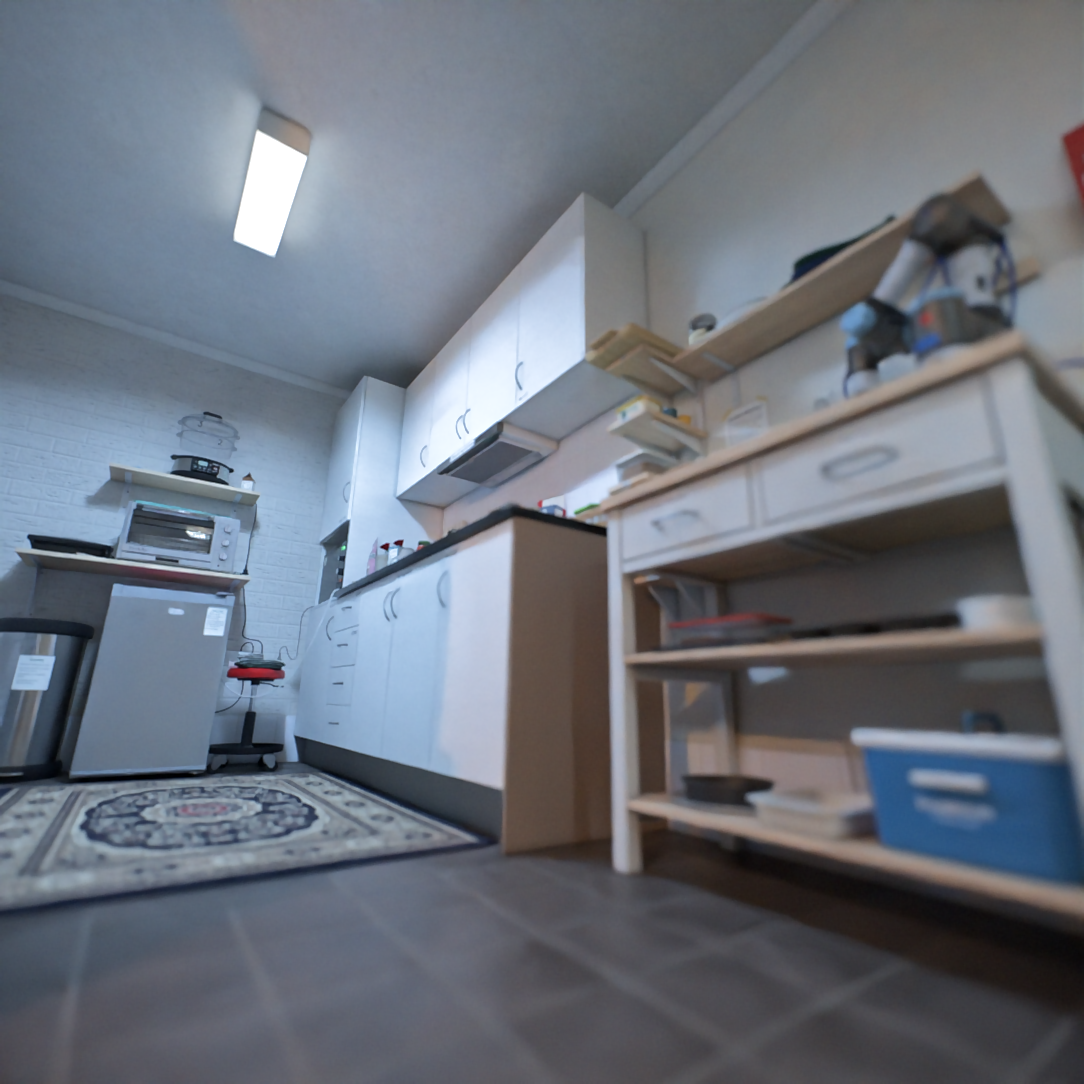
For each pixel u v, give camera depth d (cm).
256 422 350.6
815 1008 69.8
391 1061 57.9
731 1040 62.6
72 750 267.8
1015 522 106.5
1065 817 70.7
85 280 287.5
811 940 89.8
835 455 99.9
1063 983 77.2
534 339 221.7
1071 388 90.7
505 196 235.1
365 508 315.3
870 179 150.0
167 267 277.7
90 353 307.6
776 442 108.0
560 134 209.0
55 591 277.5
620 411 177.7
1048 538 73.6
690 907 103.3
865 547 125.0
